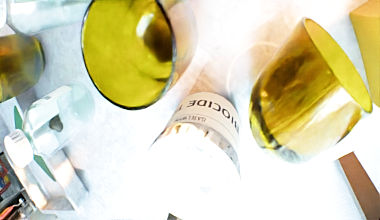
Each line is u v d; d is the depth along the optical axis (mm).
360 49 144
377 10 105
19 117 325
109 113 259
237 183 140
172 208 170
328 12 146
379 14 99
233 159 141
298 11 156
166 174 157
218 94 204
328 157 193
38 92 296
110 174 305
